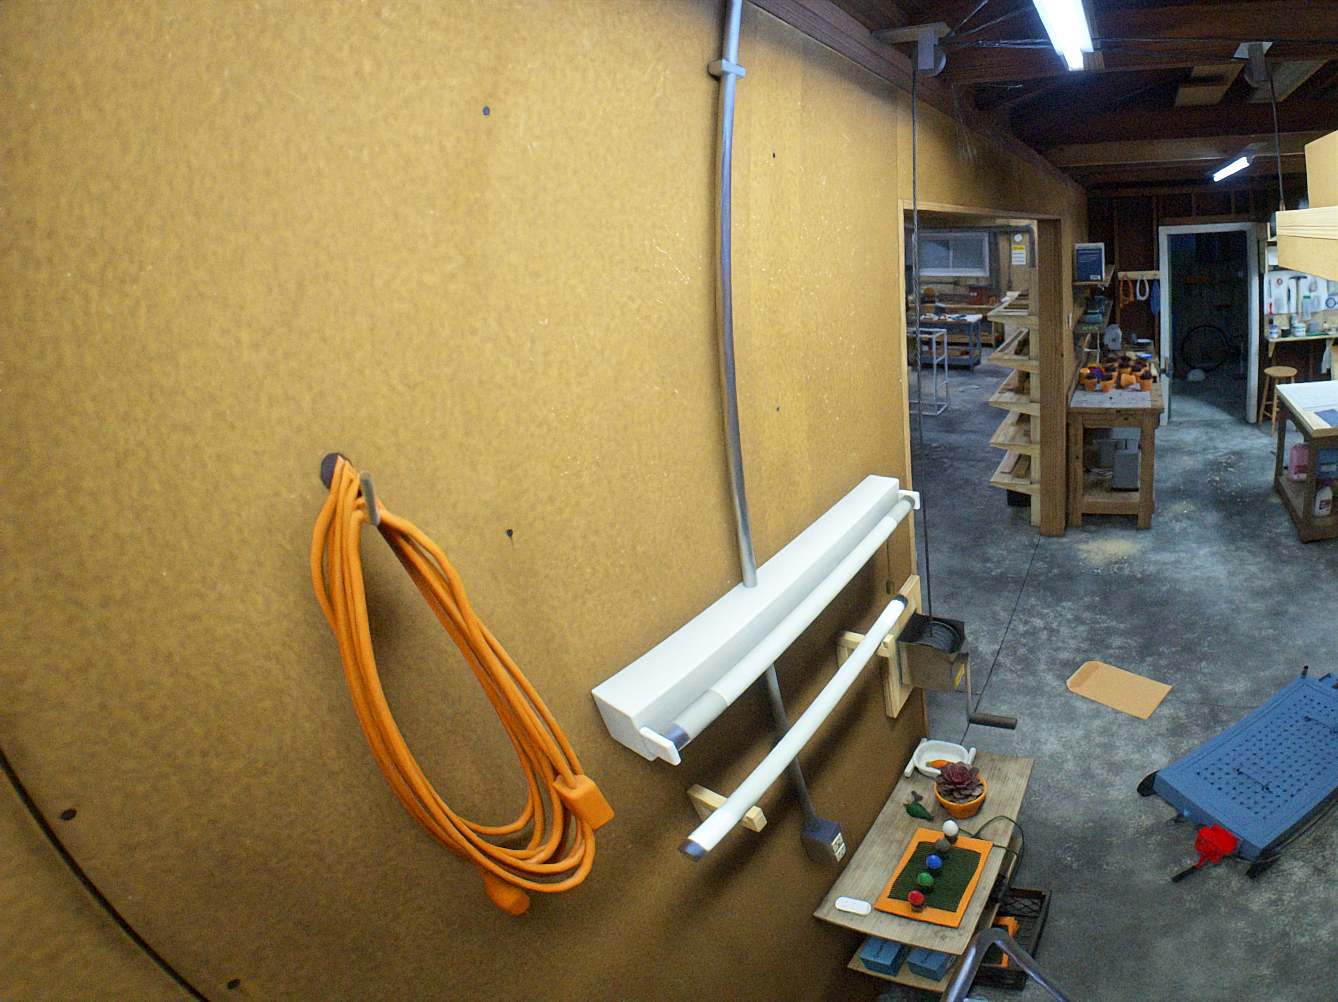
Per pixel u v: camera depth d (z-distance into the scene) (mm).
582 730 259
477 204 316
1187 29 1245
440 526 231
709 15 584
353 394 198
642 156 486
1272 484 3673
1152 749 1414
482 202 321
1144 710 1652
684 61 546
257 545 84
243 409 113
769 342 660
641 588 393
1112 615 2400
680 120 539
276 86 163
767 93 692
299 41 178
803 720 472
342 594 114
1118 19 1290
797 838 434
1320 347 5077
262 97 153
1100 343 5499
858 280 906
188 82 96
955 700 1814
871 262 958
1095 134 2486
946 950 289
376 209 237
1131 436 3977
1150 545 3085
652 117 500
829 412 778
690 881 234
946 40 975
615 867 175
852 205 904
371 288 227
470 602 228
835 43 872
